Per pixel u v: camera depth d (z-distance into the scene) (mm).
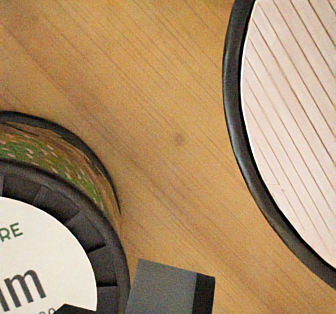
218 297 314
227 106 153
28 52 286
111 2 285
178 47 290
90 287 247
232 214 306
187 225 306
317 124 148
